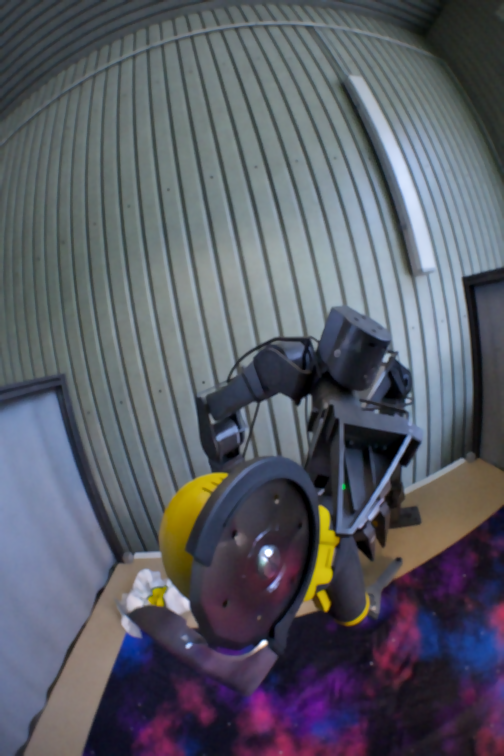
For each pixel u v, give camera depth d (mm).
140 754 137
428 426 1237
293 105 992
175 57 907
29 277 1095
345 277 1128
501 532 368
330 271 1124
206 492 89
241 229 1097
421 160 1023
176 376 1179
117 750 130
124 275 1118
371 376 252
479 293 588
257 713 238
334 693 245
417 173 1039
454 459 1260
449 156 1004
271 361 328
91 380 1187
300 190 1071
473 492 553
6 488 363
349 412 188
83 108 939
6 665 148
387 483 422
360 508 148
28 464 460
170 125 1014
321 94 974
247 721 223
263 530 83
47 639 297
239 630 68
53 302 1121
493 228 1063
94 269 1106
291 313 1149
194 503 85
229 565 70
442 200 1068
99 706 215
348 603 154
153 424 1209
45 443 537
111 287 1127
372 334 228
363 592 171
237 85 967
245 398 395
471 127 938
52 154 983
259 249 1113
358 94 890
